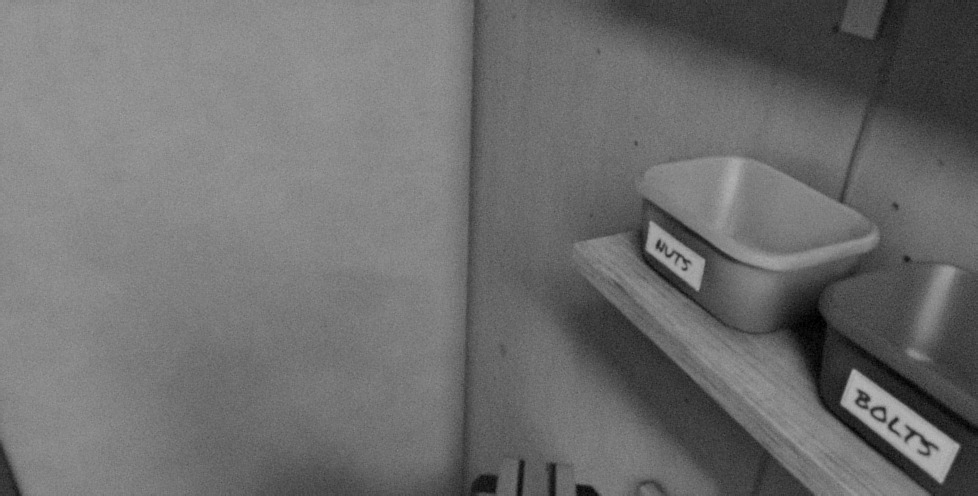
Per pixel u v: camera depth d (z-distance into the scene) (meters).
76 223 0.832
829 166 0.461
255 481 1.121
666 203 0.423
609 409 0.778
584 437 0.844
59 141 0.785
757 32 0.496
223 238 0.917
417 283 1.079
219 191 0.886
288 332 1.022
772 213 0.470
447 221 1.051
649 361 0.691
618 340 0.736
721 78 0.536
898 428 0.301
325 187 0.944
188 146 0.846
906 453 0.300
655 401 0.693
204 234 0.903
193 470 1.062
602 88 0.682
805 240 0.448
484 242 1.024
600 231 0.731
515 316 0.968
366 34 0.875
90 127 0.792
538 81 0.795
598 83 0.687
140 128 0.814
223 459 1.076
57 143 0.785
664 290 0.446
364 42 0.878
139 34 0.771
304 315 1.021
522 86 0.832
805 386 0.370
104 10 0.747
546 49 0.767
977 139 0.374
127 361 0.938
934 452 0.288
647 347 0.689
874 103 0.424
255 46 0.827
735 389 0.368
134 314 0.913
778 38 0.481
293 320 1.017
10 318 0.850
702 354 0.390
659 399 0.686
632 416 0.737
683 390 0.648
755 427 0.358
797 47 0.468
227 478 1.095
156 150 0.833
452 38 0.924
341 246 0.995
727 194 0.494
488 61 0.905
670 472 0.691
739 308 0.396
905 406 0.306
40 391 0.906
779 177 0.463
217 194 0.887
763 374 0.377
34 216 0.809
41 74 0.749
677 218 0.415
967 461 0.285
